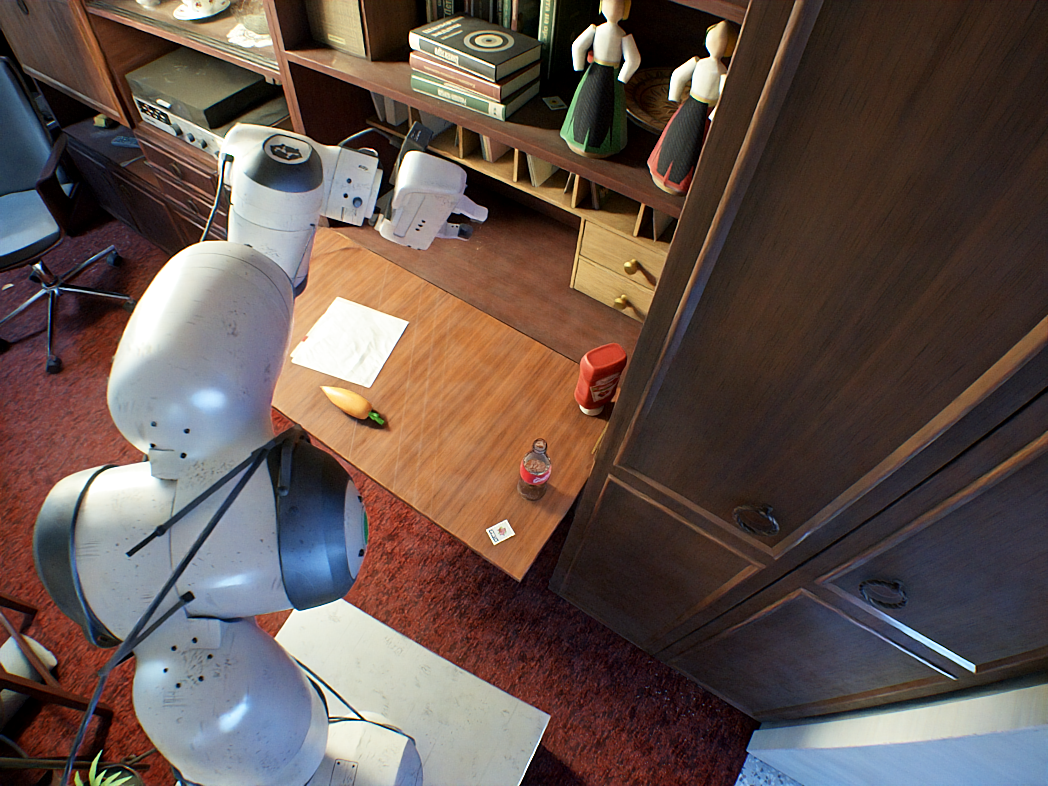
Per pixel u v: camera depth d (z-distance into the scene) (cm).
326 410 108.1
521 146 86.7
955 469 51.2
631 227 111.4
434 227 73.0
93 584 30.3
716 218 48.1
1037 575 53.1
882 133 36.0
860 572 71.4
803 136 39.4
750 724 145.0
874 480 58.0
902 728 85.7
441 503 98.7
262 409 36.0
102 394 193.0
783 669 107.6
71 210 175.0
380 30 96.9
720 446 70.5
